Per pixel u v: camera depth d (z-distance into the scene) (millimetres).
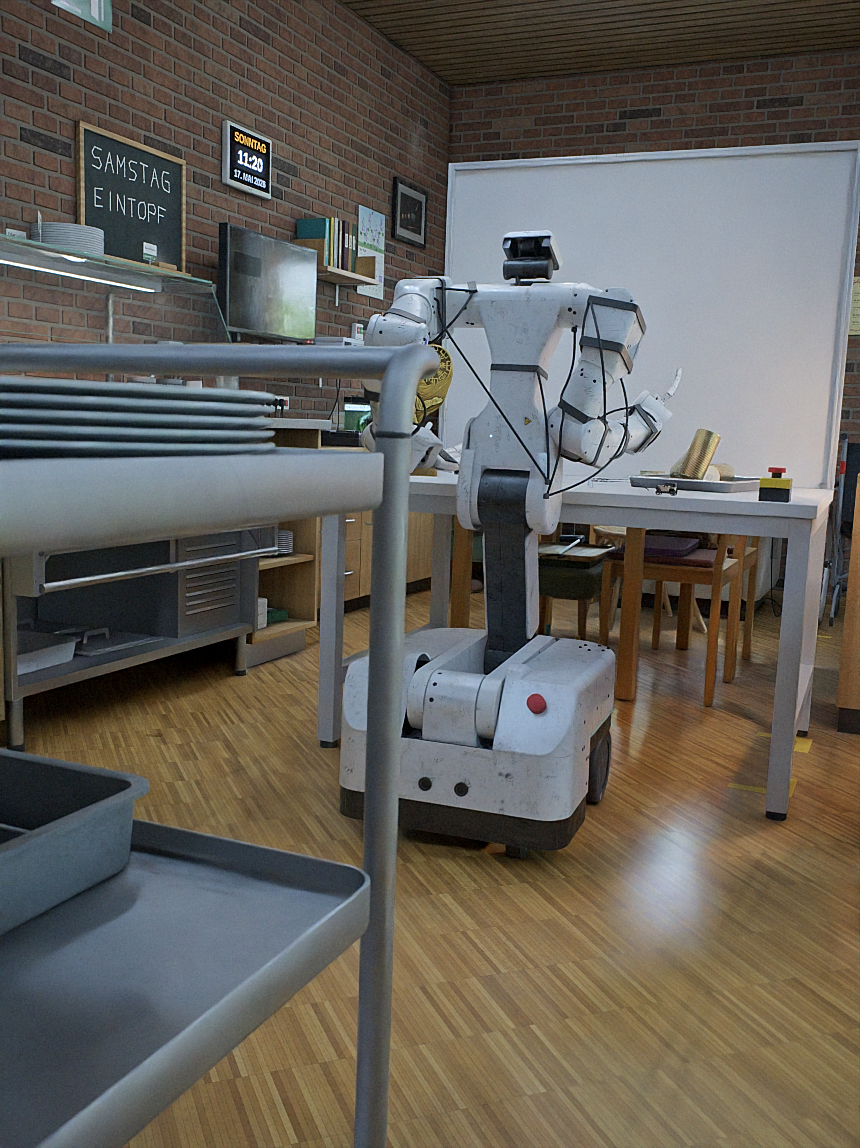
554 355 3565
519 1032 1662
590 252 3481
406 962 1864
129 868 833
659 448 3475
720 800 2750
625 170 3411
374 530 769
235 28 4596
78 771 856
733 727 3441
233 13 4568
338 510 683
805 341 3276
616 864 2319
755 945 1975
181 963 693
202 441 605
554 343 2568
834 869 2338
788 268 3269
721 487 2865
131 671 3881
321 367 848
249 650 4002
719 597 3627
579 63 6115
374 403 2444
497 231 3585
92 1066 581
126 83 4021
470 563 3928
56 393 552
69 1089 561
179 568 3301
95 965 687
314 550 4283
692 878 2261
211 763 2889
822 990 1824
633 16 5395
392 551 766
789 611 2551
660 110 6129
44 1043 600
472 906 2090
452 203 3610
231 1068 1543
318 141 5278
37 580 2785
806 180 3222
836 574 5705
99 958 696
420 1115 1454
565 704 2255
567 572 4306
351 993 1757
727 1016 1731
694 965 1892
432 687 2324
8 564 2803
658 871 2291
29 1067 578
